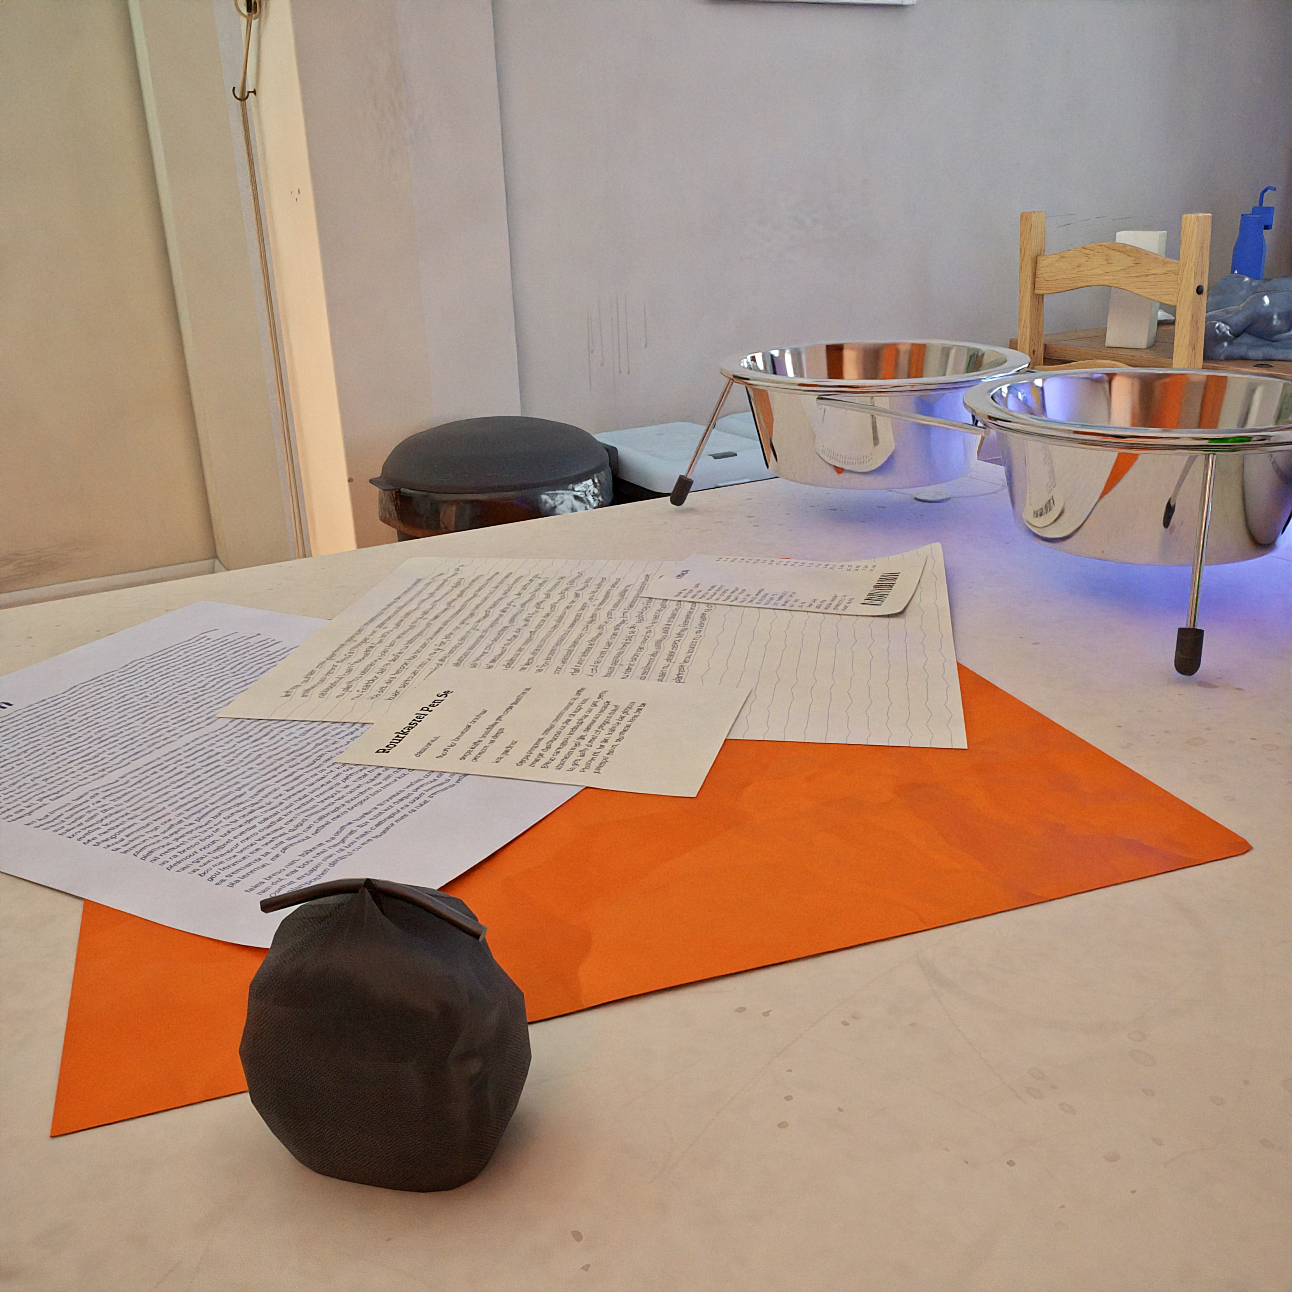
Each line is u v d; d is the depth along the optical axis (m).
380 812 0.408
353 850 0.386
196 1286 0.237
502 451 1.940
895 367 0.773
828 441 0.666
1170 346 2.436
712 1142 0.267
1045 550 0.658
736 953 0.329
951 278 2.745
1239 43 2.958
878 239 2.623
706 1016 0.307
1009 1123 0.270
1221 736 0.443
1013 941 0.332
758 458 2.107
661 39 2.271
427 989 0.240
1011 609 0.575
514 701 0.488
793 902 0.351
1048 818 0.392
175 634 0.579
